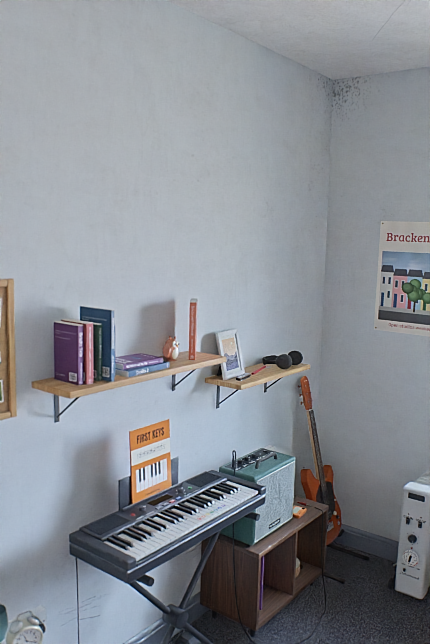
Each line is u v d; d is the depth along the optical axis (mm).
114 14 2083
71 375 1950
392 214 3220
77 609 2108
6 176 1822
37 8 1840
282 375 2847
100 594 2320
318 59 2980
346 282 3421
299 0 2240
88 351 1940
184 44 2379
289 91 3015
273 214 3011
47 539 2088
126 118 2180
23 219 1886
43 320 1986
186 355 2481
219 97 2585
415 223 3146
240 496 2334
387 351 3308
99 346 1987
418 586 2860
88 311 2031
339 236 3422
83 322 1941
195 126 2482
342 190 3385
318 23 2477
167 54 2310
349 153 3338
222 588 2726
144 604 2533
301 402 3332
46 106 1907
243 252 2841
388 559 3392
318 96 3246
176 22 2330
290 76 3008
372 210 3287
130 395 2343
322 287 3497
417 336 3197
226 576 2705
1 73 1770
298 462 3485
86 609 2268
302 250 3273
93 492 2239
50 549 2102
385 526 3404
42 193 1931
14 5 1777
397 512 3352
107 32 2068
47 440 2047
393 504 3363
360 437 3453
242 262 2843
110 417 2271
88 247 2104
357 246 3361
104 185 2132
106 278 2185
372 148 3254
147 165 2289
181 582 2722
